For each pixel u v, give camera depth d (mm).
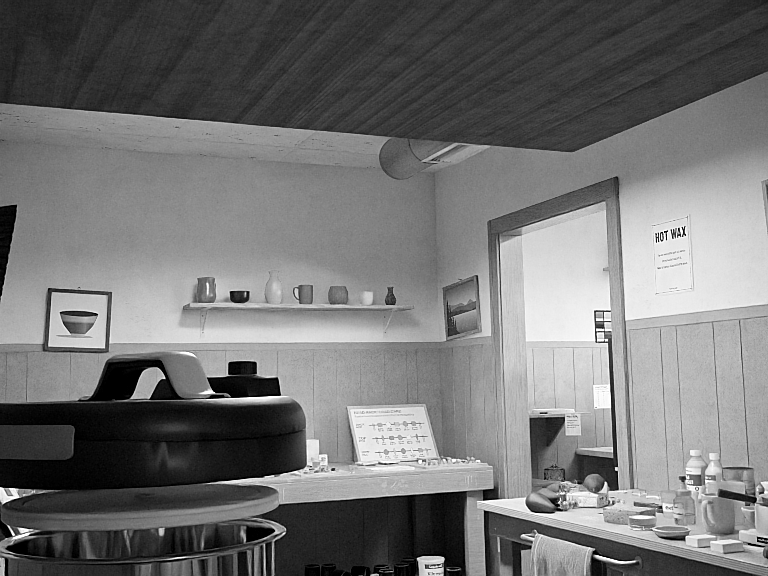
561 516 2966
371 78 171
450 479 4460
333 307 4899
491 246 4742
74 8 137
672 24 148
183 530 859
